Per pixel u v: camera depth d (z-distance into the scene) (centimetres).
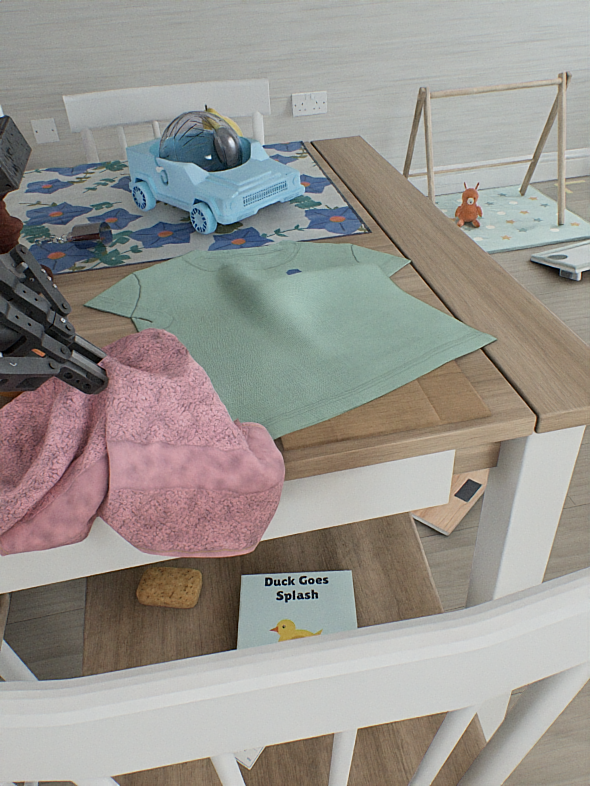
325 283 71.7
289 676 29.3
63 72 242.4
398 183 101.1
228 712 30.0
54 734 28.9
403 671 30.4
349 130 277.0
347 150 115.8
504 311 68.5
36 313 44.4
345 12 250.9
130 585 78.5
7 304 41.6
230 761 36.2
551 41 273.8
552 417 55.0
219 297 73.4
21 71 239.5
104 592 77.8
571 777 101.0
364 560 79.7
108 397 45.3
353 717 32.1
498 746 47.7
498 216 273.7
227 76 254.9
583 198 288.8
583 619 32.1
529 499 62.7
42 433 54.4
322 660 29.5
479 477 150.9
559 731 106.5
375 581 77.2
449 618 30.8
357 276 73.3
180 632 73.0
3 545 46.8
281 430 53.8
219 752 32.0
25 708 28.4
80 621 127.3
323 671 29.5
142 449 45.7
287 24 249.0
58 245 87.8
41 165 259.2
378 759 61.3
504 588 70.7
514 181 305.7
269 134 270.9
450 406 55.6
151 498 46.2
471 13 260.8
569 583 32.0
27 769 30.9
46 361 42.9
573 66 281.9
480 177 300.8
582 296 219.5
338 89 266.5
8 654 84.8
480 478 150.6
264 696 29.7
